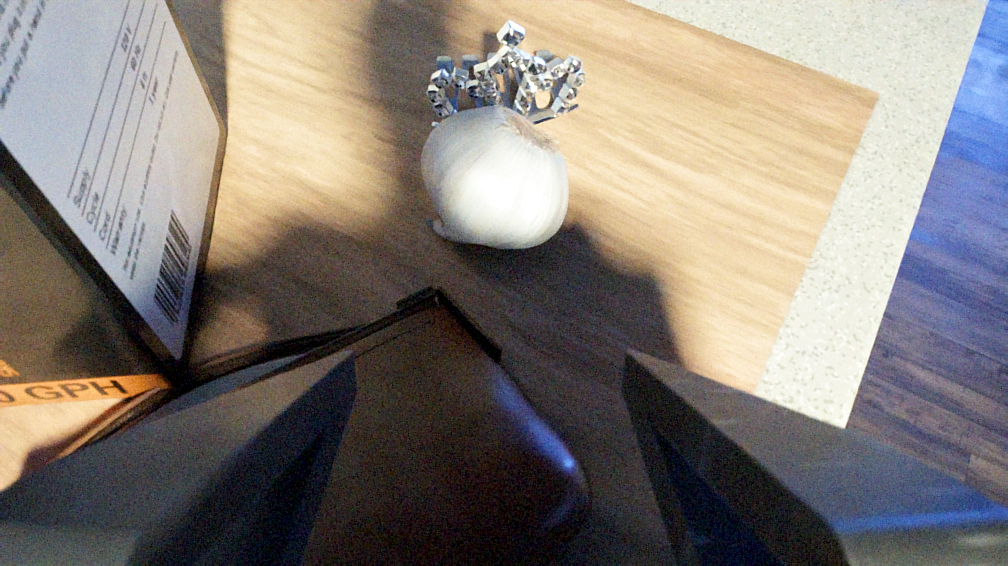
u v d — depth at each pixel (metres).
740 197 0.268
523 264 0.249
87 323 0.181
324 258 0.248
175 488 0.079
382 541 0.167
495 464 0.184
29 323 0.179
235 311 0.236
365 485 0.178
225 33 0.312
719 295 0.244
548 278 0.246
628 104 0.294
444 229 0.240
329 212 0.259
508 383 0.209
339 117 0.286
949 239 1.400
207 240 0.248
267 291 0.241
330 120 0.285
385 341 0.216
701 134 0.286
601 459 0.212
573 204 0.264
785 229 0.260
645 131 0.286
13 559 0.067
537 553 0.176
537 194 0.219
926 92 0.304
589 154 0.278
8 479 0.204
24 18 0.148
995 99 1.622
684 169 0.275
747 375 0.228
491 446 0.188
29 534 0.069
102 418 0.215
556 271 0.248
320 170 0.270
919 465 0.085
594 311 0.239
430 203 0.263
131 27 0.199
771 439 0.095
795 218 0.263
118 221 0.183
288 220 0.257
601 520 0.202
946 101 0.301
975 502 0.076
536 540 0.176
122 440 0.092
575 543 0.198
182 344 0.219
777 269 0.251
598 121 0.288
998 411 1.203
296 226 0.256
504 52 0.250
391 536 0.168
